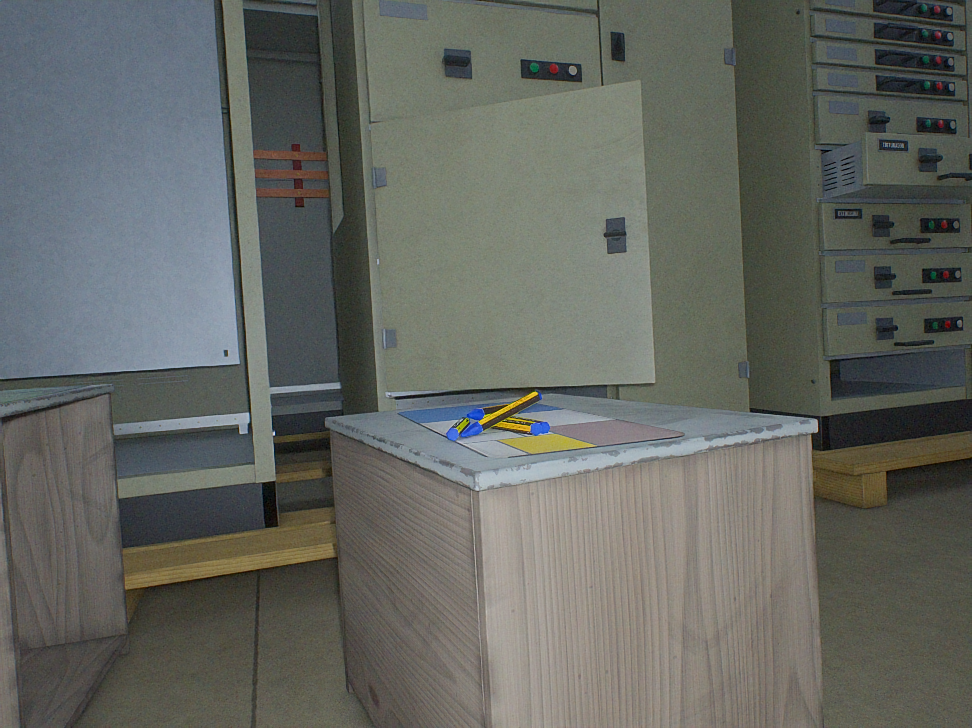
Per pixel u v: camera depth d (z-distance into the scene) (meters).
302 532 1.378
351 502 0.871
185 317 1.680
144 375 2.049
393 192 1.461
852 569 1.320
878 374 2.383
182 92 1.673
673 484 0.600
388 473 0.718
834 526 1.597
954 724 0.810
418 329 1.460
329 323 3.785
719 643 0.625
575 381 1.367
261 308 1.419
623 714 0.575
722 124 1.763
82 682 0.969
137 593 1.350
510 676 0.525
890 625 1.075
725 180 1.768
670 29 1.709
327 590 1.370
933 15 1.990
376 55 1.472
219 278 1.705
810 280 1.907
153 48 1.651
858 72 1.909
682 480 0.605
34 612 1.097
